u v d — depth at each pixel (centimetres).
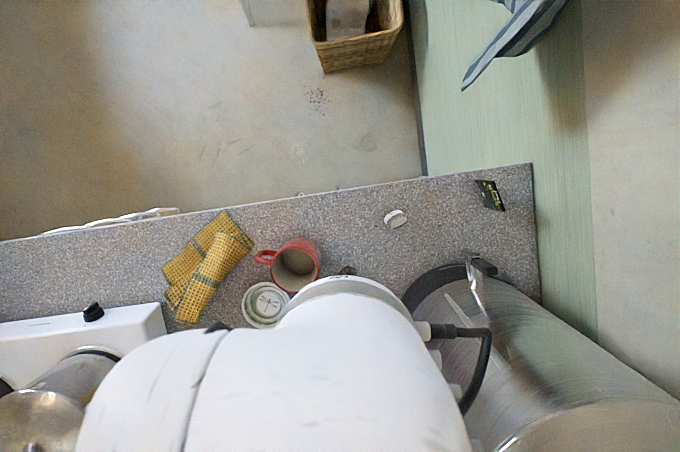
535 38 49.1
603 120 43.7
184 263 65.7
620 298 45.3
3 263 68.9
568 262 55.2
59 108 154.2
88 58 150.4
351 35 133.1
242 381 9.7
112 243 67.2
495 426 28.7
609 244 45.8
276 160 152.8
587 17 43.9
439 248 64.2
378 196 63.4
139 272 67.8
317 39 130.5
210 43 147.0
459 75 90.3
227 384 9.7
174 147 154.2
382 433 8.2
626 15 38.2
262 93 148.9
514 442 26.1
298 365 10.0
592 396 26.5
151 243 66.8
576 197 51.0
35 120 155.5
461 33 85.0
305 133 150.5
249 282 67.0
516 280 64.3
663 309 39.0
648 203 38.9
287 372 9.7
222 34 146.2
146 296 68.5
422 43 120.9
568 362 30.9
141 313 63.7
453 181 62.3
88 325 62.6
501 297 46.5
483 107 78.5
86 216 160.9
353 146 150.3
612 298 46.7
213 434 8.9
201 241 65.9
